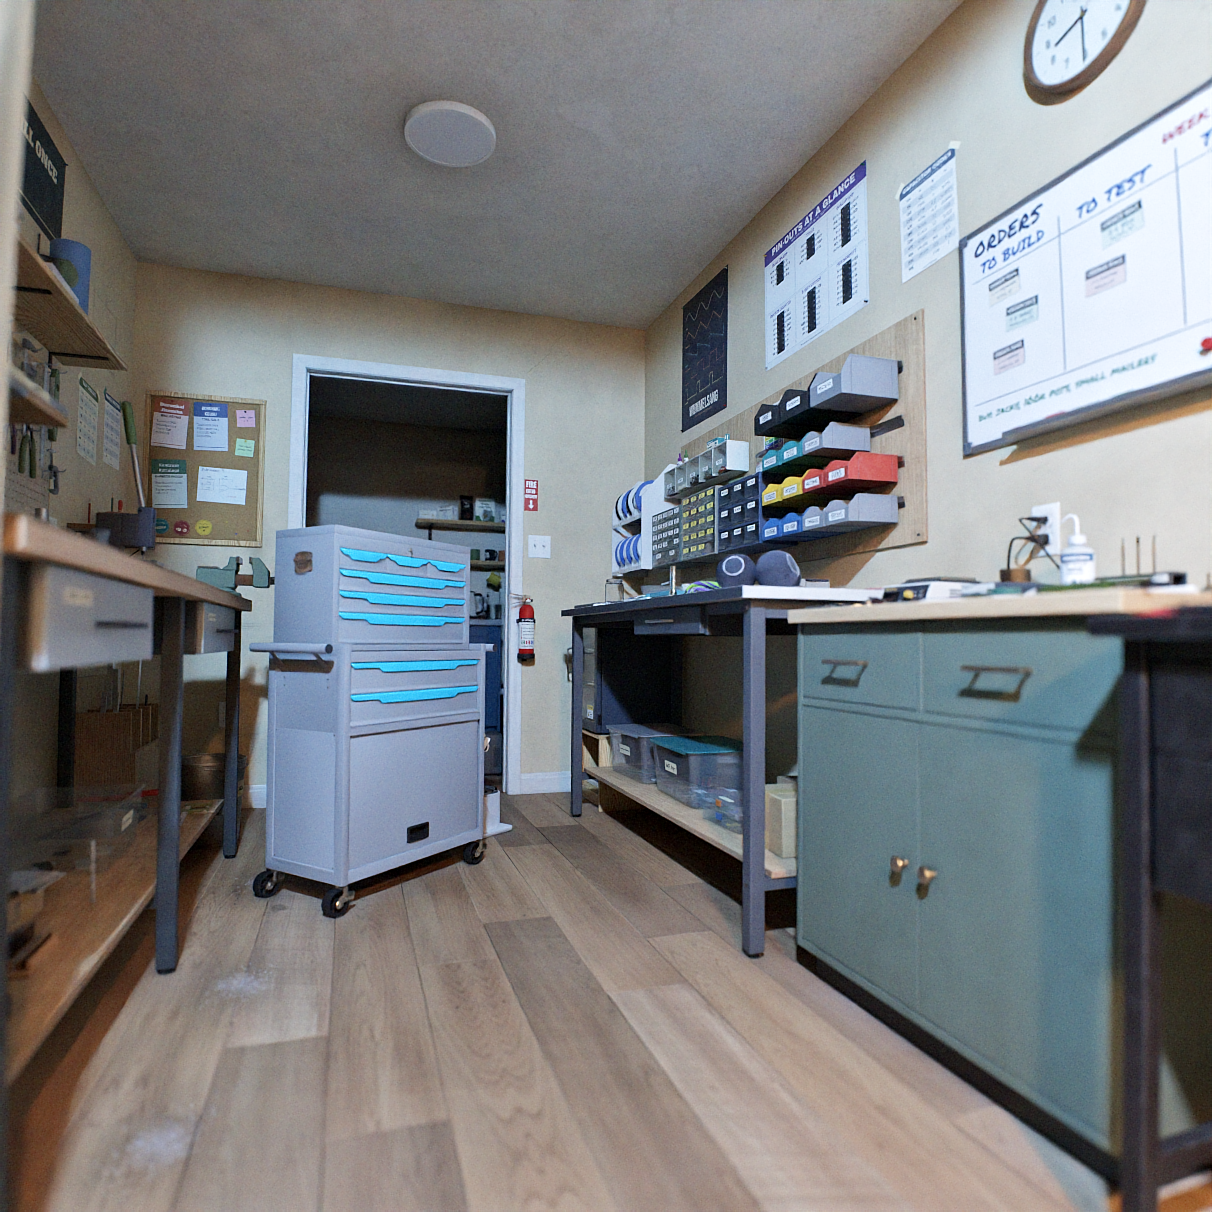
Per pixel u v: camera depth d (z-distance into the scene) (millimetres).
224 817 2602
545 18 2006
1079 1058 1053
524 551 3833
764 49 2107
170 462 3335
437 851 2413
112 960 1759
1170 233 1408
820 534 2378
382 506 5800
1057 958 1093
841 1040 1443
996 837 1206
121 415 3179
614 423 4007
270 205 2898
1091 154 1563
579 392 3952
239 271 3428
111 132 2457
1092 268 1563
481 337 3800
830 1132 1165
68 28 2018
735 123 2421
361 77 2224
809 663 1722
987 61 1846
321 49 2112
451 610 2595
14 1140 1110
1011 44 1776
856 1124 1185
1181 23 1392
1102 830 1032
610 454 3994
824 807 1652
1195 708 835
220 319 3428
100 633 1114
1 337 737
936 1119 1196
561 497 3903
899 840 1422
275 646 2147
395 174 2704
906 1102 1242
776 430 2460
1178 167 1392
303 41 2083
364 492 5762
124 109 2348
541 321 3900
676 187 2777
